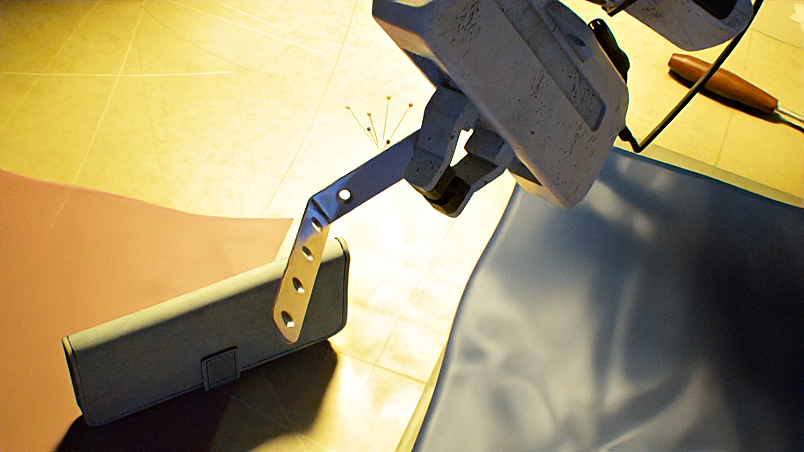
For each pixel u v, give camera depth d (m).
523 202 1.178
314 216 0.780
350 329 1.090
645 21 0.810
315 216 0.781
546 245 1.155
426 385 1.067
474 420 1.053
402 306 1.107
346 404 1.051
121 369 0.979
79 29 1.241
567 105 0.787
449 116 0.737
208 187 1.155
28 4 1.253
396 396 1.059
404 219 1.156
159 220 1.131
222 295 0.974
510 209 1.173
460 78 0.714
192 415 1.033
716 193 1.205
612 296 1.132
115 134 1.177
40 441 1.009
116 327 0.954
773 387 1.097
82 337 0.947
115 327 0.953
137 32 1.246
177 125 1.190
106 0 1.265
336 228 1.144
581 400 1.073
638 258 1.156
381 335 1.089
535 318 1.112
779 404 1.089
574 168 0.813
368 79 1.242
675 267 1.155
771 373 1.104
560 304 1.122
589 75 0.792
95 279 1.093
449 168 0.747
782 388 1.097
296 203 1.155
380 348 1.082
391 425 1.045
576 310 1.120
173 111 1.198
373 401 1.055
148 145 1.174
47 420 1.019
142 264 1.105
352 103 1.224
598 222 1.174
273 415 1.040
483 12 0.706
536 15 0.742
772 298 1.147
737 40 0.866
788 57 1.310
